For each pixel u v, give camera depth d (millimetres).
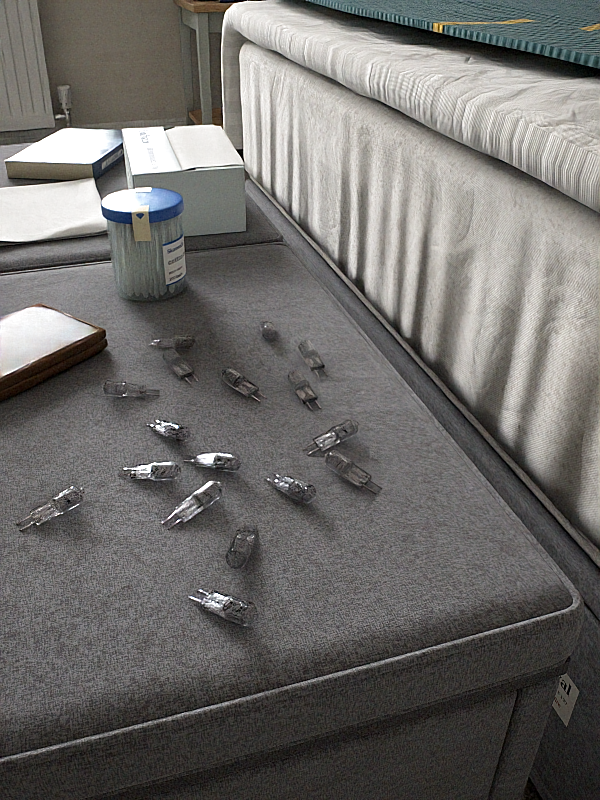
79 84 2720
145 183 777
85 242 807
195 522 429
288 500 446
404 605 377
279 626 365
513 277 596
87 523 428
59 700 327
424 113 657
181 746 327
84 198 916
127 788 336
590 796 607
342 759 381
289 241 1215
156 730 320
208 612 372
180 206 648
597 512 536
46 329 591
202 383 558
